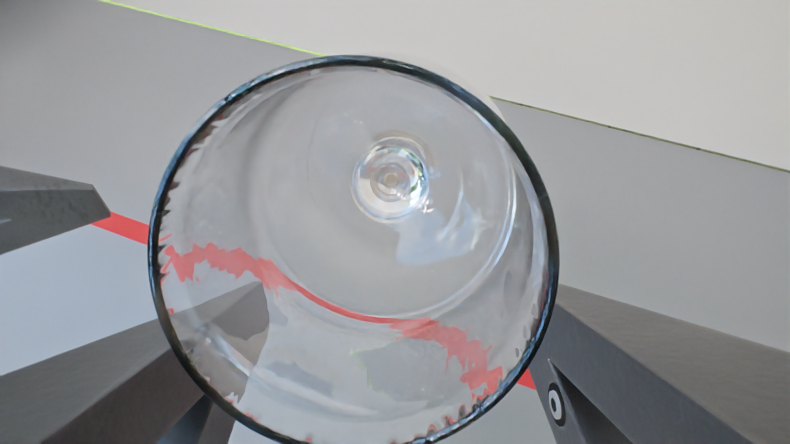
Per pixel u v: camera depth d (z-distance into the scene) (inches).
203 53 17.30
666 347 2.28
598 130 14.59
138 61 17.37
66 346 12.79
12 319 13.25
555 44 13.09
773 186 13.34
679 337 2.37
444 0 13.28
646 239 12.93
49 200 4.53
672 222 13.09
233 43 17.42
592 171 13.98
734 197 13.28
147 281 13.46
